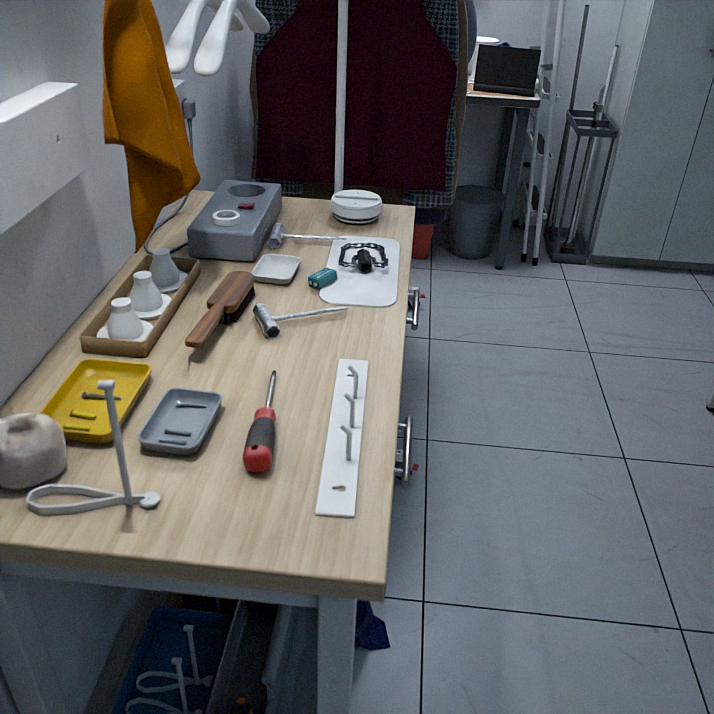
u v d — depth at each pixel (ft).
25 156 2.669
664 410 7.726
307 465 2.676
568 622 5.400
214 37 3.454
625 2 9.969
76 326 3.451
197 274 3.906
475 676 4.995
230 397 3.016
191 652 3.920
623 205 10.136
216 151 5.712
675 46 8.964
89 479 2.569
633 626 5.391
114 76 2.933
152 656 4.230
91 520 2.404
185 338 3.182
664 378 8.253
